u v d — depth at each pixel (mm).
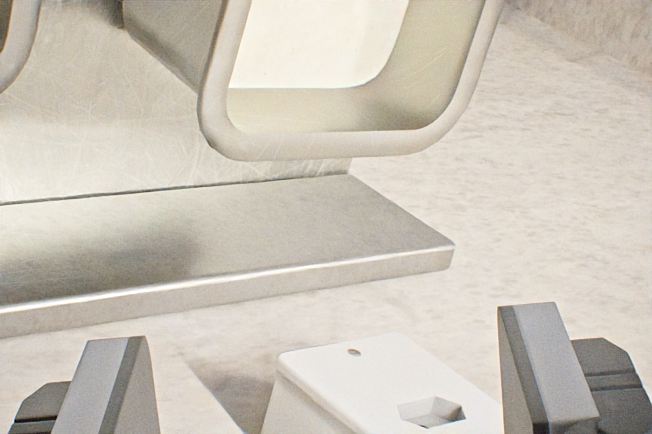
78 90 784
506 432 197
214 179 873
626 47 1428
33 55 757
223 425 701
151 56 805
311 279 818
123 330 756
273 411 680
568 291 932
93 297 725
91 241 772
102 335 747
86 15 767
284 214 861
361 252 841
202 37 720
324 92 808
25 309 702
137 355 188
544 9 1491
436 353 816
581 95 1305
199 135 851
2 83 671
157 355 743
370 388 668
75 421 171
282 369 670
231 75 705
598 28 1448
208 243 804
